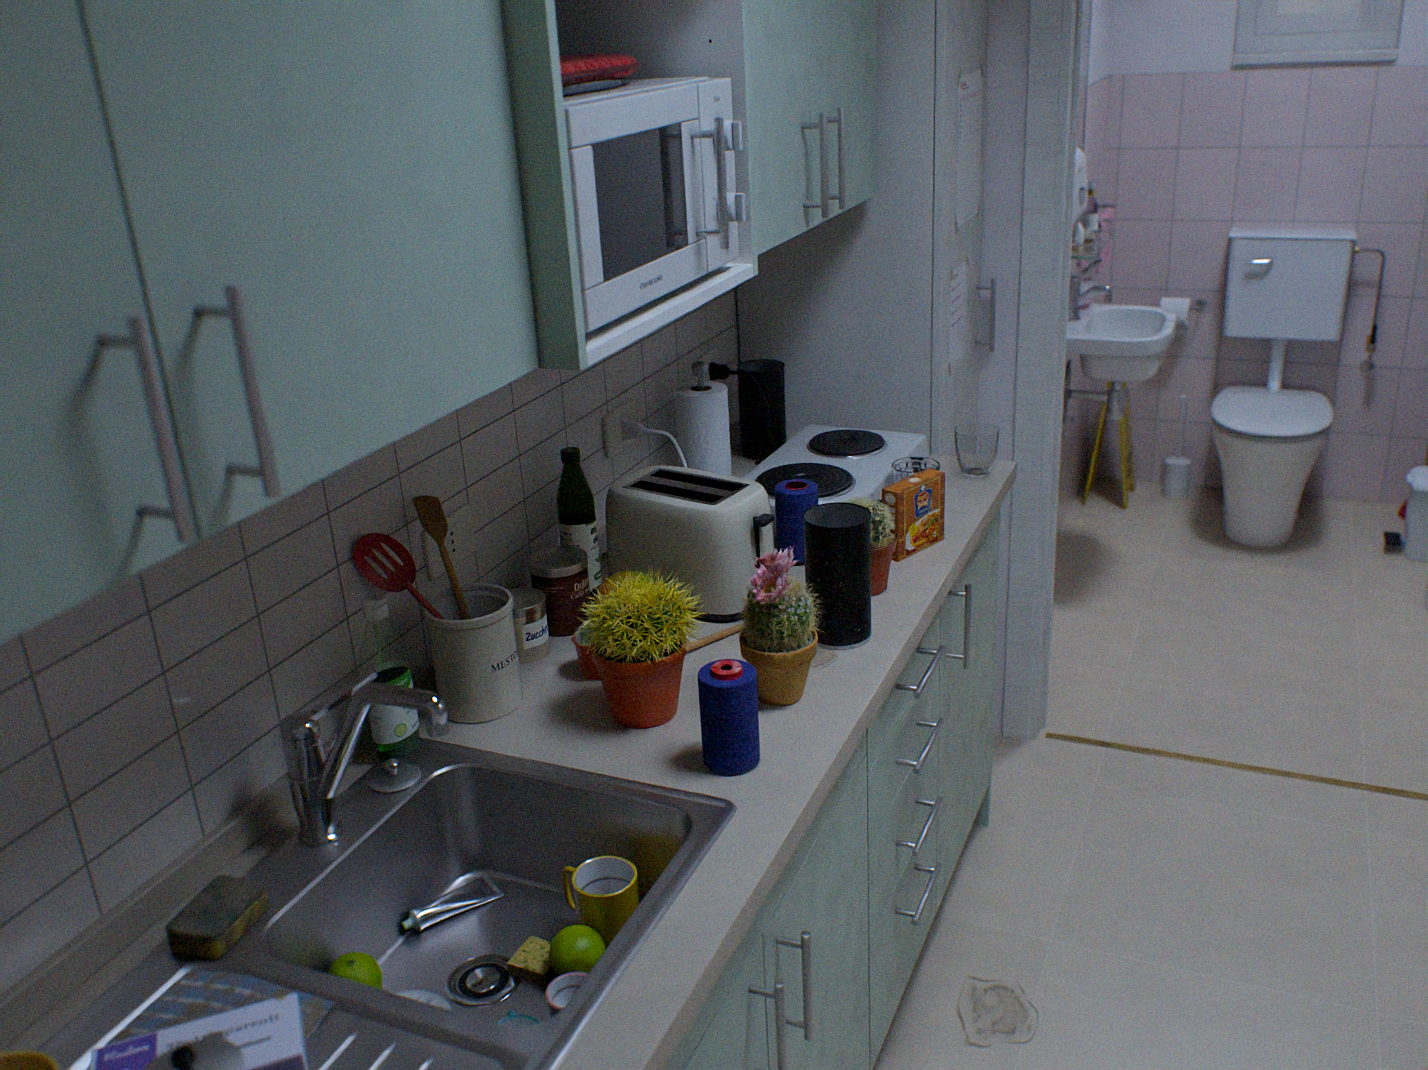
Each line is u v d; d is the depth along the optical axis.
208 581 1.469
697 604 2.046
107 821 1.373
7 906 1.270
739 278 1.823
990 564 2.678
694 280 1.778
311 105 1.072
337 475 1.654
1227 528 4.462
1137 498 4.851
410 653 1.841
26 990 1.281
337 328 1.131
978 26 2.667
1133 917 2.690
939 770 2.428
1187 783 3.125
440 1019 1.266
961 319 2.805
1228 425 4.193
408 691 1.411
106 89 0.887
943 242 2.592
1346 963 2.533
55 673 1.292
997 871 2.853
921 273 2.619
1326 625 3.837
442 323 1.272
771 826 1.536
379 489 1.736
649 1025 1.247
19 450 0.855
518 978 1.547
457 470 1.899
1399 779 3.094
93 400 0.905
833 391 2.793
